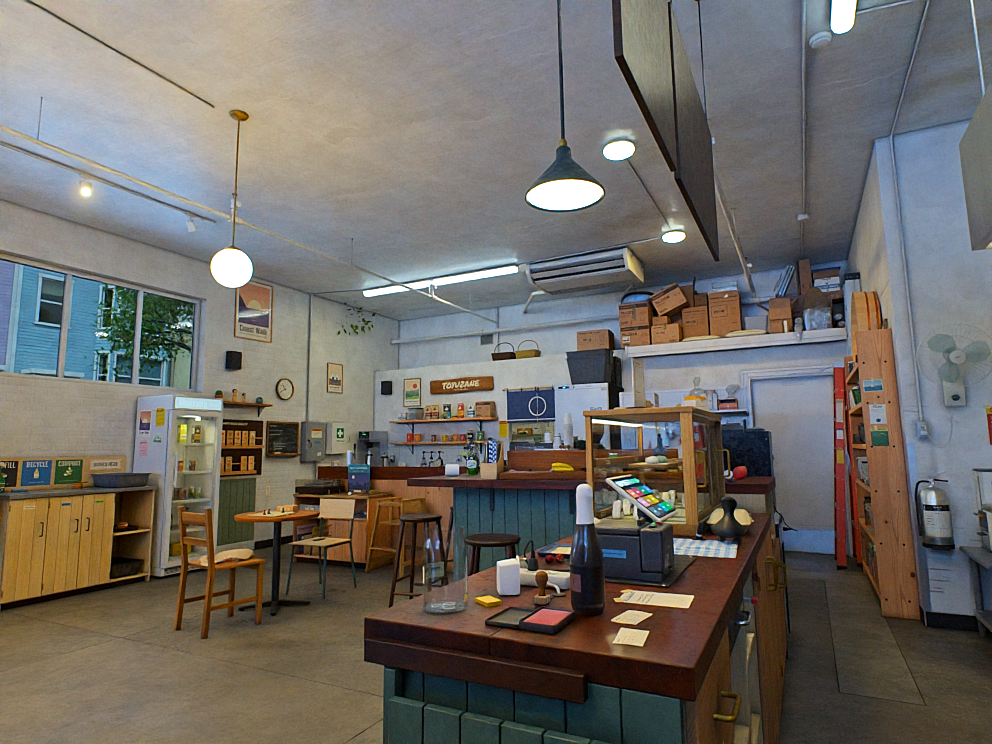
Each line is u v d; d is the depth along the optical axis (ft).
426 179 16.730
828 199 18.465
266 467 25.676
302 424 27.604
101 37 10.841
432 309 32.364
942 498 12.939
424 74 12.036
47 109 13.085
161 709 9.534
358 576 19.337
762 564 7.420
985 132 6.783
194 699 9.902
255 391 25.448
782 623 10.472
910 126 14.261
